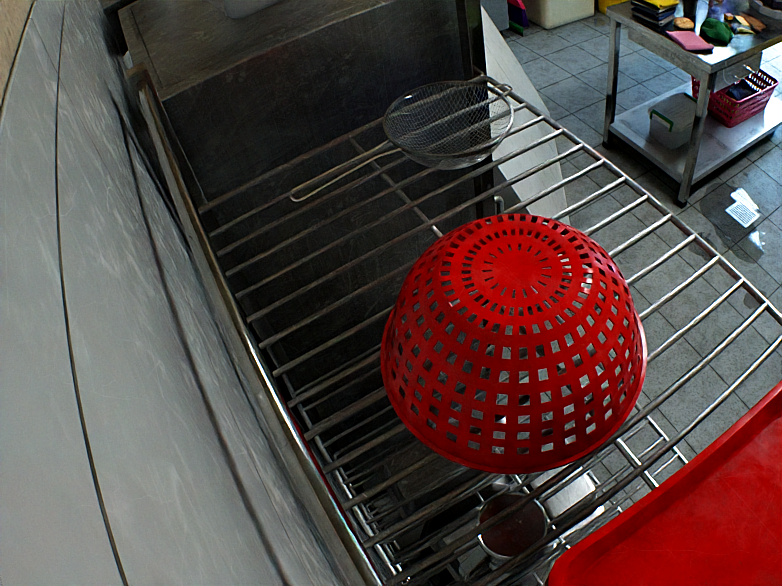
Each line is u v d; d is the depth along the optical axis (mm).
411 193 1039
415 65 860
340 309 1146
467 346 438
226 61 723
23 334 129
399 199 1034
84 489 121
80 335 176
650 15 2065
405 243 1117
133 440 178
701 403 1868
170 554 151
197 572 164
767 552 339
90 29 632
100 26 820
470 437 460
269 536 305
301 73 775
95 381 170
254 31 775
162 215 629
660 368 1993
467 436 461
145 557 133
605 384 1999
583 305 429
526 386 425
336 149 894
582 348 426
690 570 350
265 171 854
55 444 118
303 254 1003
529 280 452
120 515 133
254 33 770
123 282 281
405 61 846
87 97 410
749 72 2008
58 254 189
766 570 330
